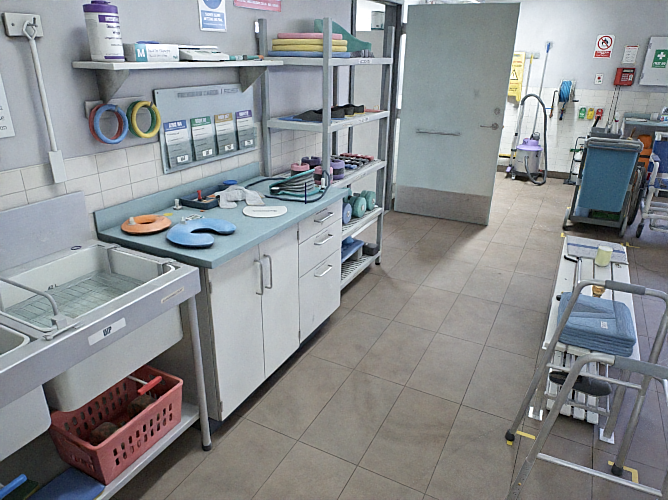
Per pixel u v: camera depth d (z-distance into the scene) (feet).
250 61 7.849
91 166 6.473
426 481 6.456
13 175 5.597
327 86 8.647
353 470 6.605
